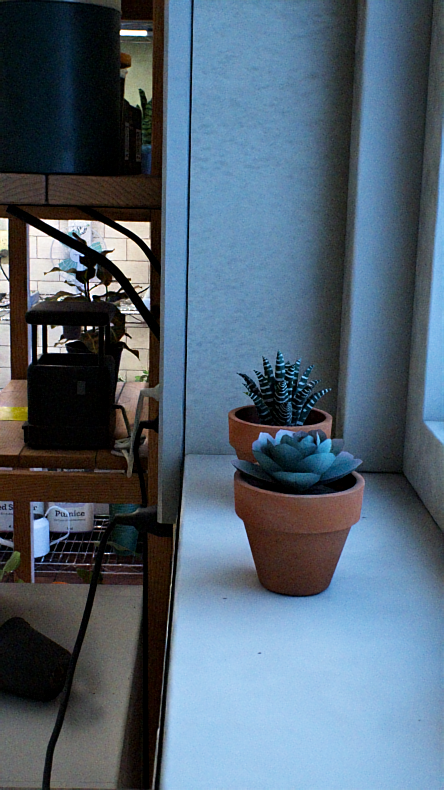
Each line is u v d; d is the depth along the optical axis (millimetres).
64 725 983
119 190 742
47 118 731
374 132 603
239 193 648
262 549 450
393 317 627
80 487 1384
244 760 327
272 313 665
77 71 729
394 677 384
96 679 1074
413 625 430
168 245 654
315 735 343
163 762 327
